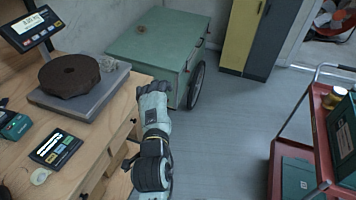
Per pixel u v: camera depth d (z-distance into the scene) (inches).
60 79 34.68
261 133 82.40
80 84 34.16
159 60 62.97
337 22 128.11
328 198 58.84
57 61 37.75
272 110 91.01
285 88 101.21
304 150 68.96
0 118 33.09
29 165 31.57
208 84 99.87
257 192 66.77
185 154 74.29
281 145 69.74
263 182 69.09
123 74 41.61
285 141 70.91
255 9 81.09
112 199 55.30
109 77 40.36
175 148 75.67
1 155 32.37
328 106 48.19
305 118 89.03
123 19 80.36
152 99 21.85
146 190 17.44
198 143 77.64
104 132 36.26
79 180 30.51
